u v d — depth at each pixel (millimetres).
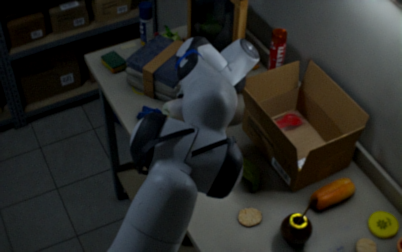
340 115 1632
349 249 1447
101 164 2848
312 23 1678
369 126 1579
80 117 3104
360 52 1505
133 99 1880
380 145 1557
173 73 1801
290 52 1858
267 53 1970
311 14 1665
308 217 1528
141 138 941
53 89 3050
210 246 1456
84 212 2619
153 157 933
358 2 1436
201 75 1093
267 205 1559
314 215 1533
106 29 2889
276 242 1466
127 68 1872
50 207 2634
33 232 2521
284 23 1830
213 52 1299
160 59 1849
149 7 1957
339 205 1559
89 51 3008
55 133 3007
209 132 978
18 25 2648
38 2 3056
